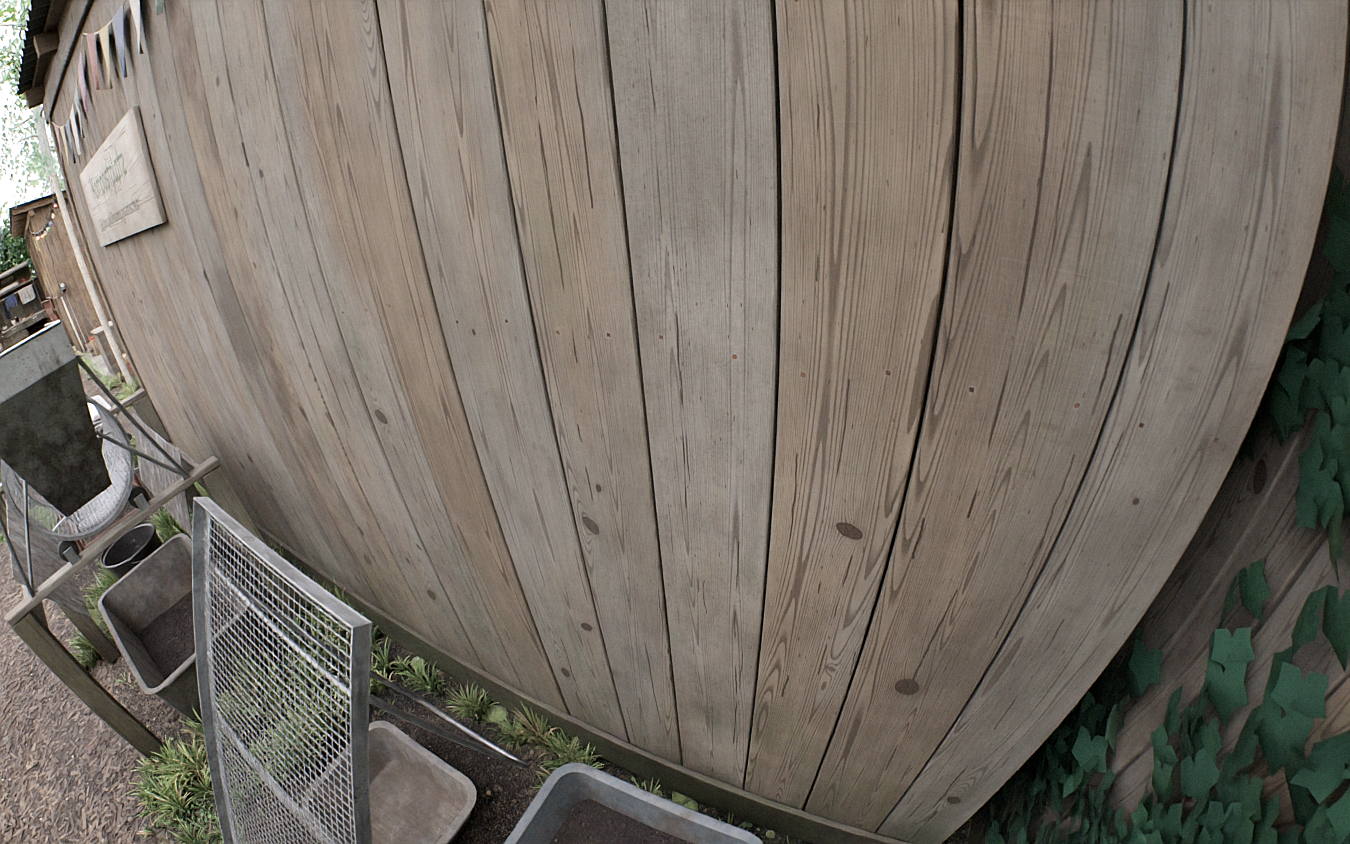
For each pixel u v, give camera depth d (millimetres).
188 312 1150
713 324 479
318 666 652
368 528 1150
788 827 974
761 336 463
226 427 1424
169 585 1591
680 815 865
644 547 693
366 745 612
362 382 826
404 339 705
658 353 523
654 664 848
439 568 1058
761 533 584
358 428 915
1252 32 159
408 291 649
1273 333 240
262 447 1297
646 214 450
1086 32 224
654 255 469
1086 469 380
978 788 652
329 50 497
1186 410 305
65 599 884
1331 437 236
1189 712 359
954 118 300
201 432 1674
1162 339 294
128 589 1438
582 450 650
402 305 669
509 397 663
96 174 1102
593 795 986
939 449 433
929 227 348
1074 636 452
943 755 646
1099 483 372
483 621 1096
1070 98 253
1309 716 200
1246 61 171
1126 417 336
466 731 1287
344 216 637
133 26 663
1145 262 277
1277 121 177
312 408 980
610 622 837
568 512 730
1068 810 585
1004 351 365
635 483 636
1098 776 543
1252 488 378
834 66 318
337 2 454
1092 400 344
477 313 612
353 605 1573
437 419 765
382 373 780
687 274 464
